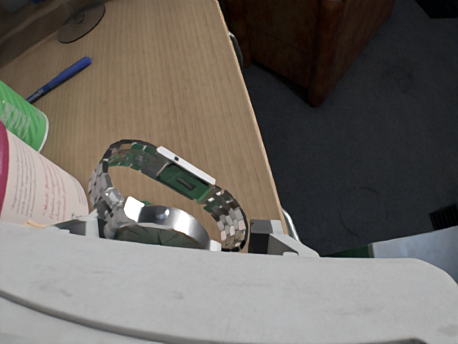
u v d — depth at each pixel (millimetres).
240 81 231
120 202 105
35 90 282
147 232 111
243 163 208
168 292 67
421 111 1052
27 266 69
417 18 1208
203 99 232
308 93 1085
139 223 102
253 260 83
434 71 1096
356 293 68
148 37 269
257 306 64
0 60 335
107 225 113
